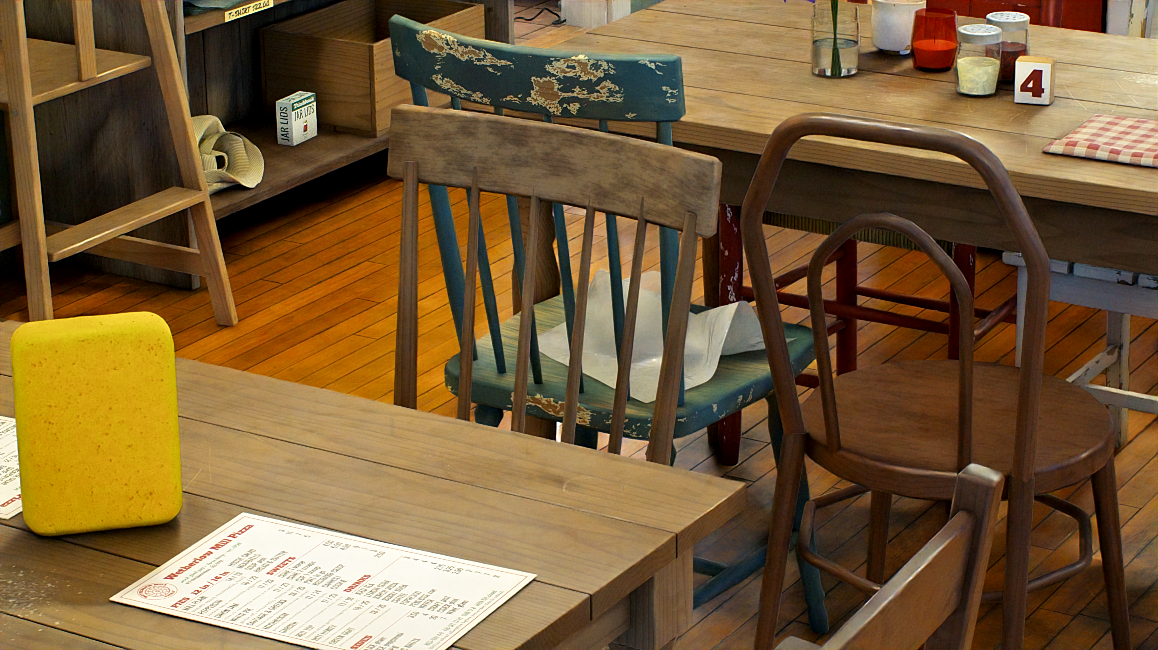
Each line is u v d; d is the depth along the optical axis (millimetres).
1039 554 4195
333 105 5905
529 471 2593
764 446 4609
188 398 2780
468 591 2345
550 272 4000
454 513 2503
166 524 2488
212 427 2706
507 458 2623
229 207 5443
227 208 5438
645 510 2505
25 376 2402
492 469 2598
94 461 2441
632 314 3013
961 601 2216
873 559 3831
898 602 2060
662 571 2521
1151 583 4095
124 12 5268
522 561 2405
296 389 2800
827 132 3208
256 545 2439
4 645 2264
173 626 2294
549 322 3871
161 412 2441
